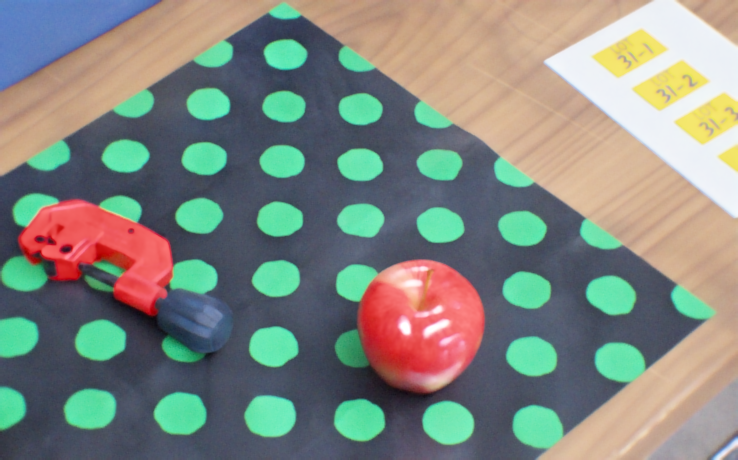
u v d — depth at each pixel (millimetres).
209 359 1023
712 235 1111
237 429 990
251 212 1102
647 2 1259
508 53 1215
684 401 1029
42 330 1030
